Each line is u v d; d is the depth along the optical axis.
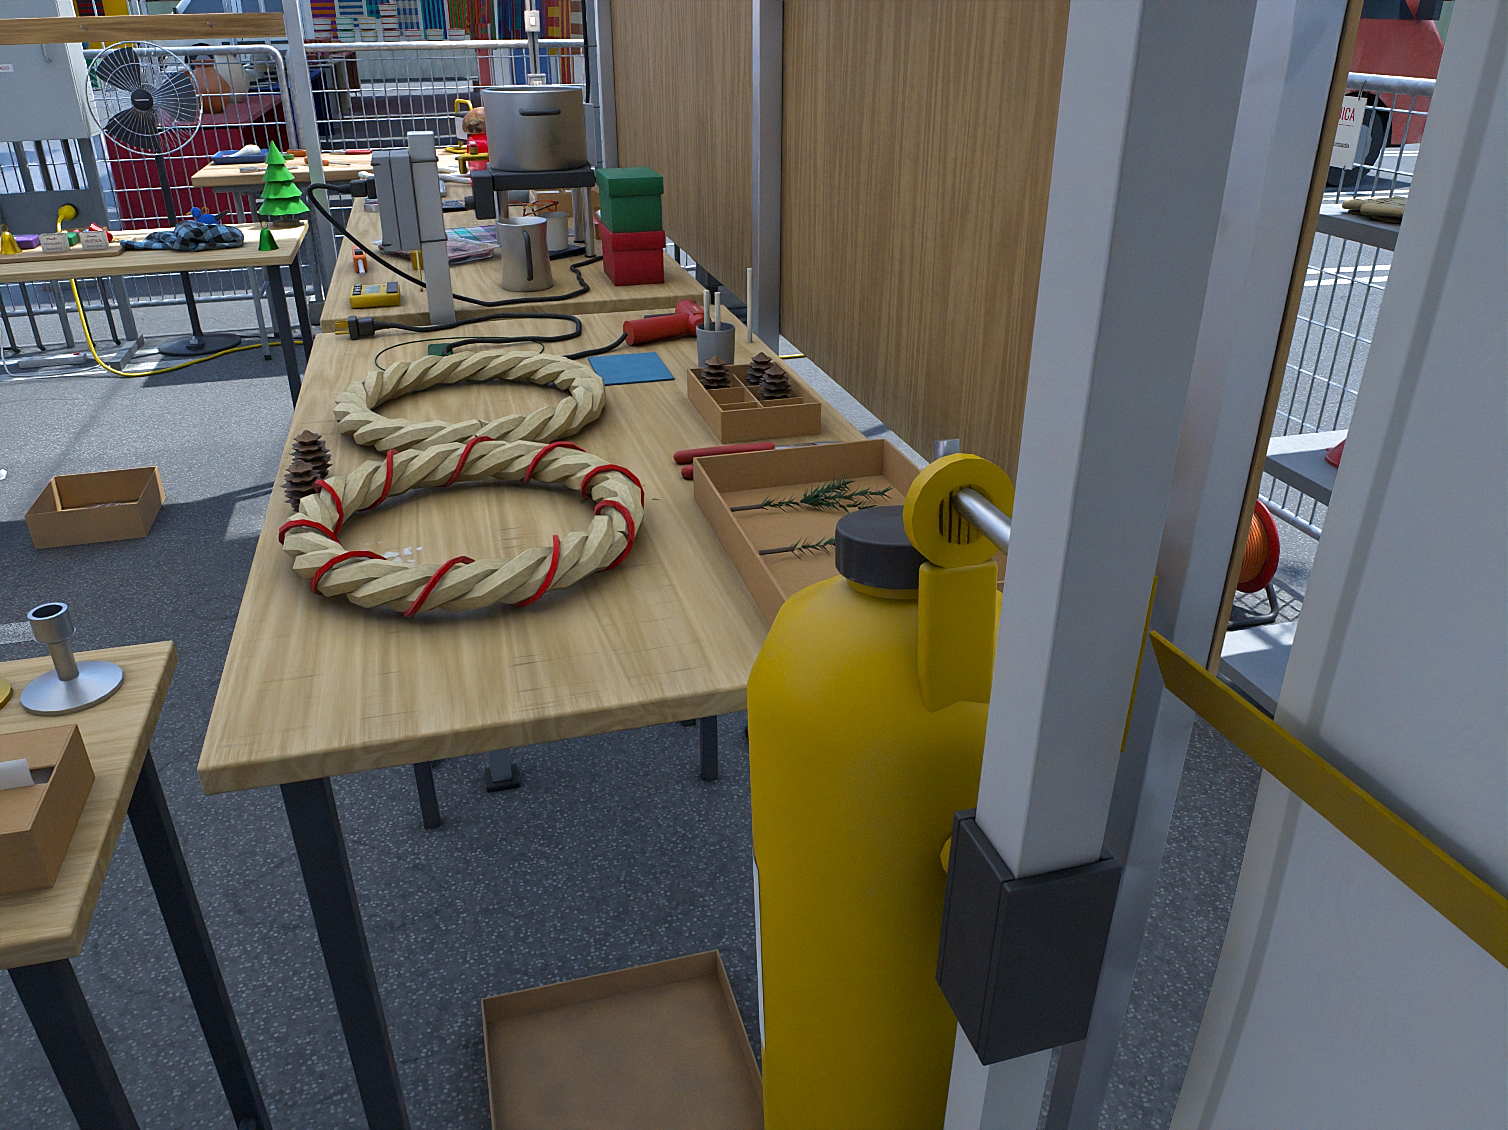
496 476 1.045
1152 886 0.914
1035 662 0.310
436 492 1.033
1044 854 0.337
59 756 0.763
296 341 4.636
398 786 1.997
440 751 0.697
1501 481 0.228
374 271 1.910
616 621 0.816
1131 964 0.955
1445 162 0.230
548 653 0.776
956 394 1.170
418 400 1.276
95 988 1.572
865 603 0.423
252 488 3.241
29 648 2.422
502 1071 1.454
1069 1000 0.366
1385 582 0.261
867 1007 0.440
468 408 1.250
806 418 1.163
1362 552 0.267
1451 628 0.245
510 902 1.738
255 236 2.821
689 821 1.915
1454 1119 0.265
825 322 1.544
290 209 2.907
